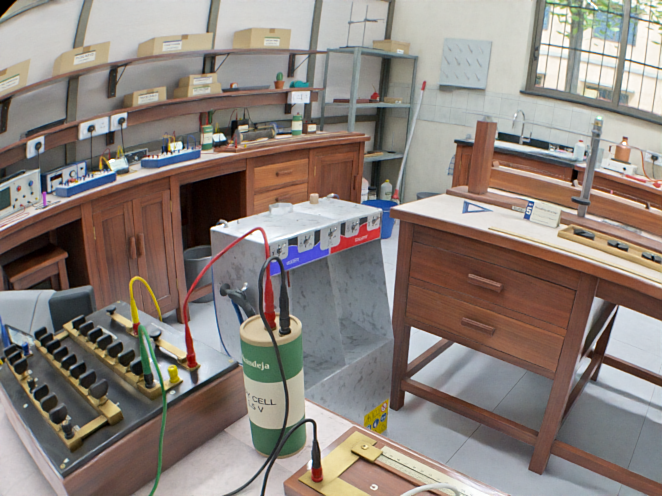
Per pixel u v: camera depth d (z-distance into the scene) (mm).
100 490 439
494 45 3265
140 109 2142
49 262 1616
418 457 566
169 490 500
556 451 1712
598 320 1921
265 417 528
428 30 3431
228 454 561
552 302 1457
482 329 1597
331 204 1412
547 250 1359
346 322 1666
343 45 3255
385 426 1795
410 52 3622
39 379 501
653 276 1304
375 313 1602
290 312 1471
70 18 1276
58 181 1695
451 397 1866
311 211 1332
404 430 1913
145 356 475
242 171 2377
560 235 1475
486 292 1556
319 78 3252
